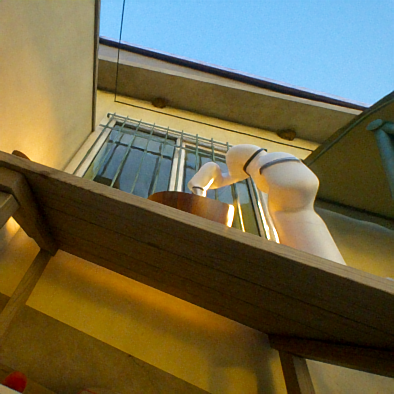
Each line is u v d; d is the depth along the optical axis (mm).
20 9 495
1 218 345
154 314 706
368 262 936
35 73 633
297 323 472
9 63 519
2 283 728
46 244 627
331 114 1509
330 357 483
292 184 446
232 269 364
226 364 630
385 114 816
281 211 502
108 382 577
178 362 623
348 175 1026
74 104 1006
